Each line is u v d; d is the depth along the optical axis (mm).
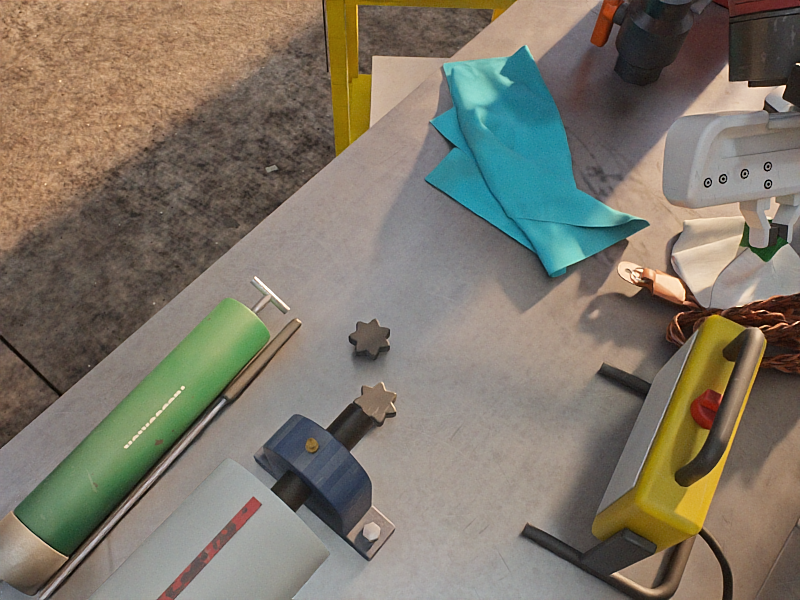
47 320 1646
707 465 410
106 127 1927
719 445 407
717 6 902
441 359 658
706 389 472
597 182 762
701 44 868
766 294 678
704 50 863
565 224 717
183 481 599
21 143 1893
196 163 1876
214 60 2058
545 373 654
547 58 850
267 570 441
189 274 1714
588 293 696
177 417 579
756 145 582
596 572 562
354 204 740
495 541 582
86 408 627
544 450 619
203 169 1867
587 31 874
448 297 690
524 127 788
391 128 791
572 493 602
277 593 449
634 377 642
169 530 452
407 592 562
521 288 697
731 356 477
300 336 666
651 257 718
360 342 635
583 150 783
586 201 726
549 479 607
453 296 690
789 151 590
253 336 616
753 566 578
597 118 806
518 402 640
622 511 463
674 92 828
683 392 472
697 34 876
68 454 565
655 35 759
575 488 604
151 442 568
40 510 529
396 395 614
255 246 712
